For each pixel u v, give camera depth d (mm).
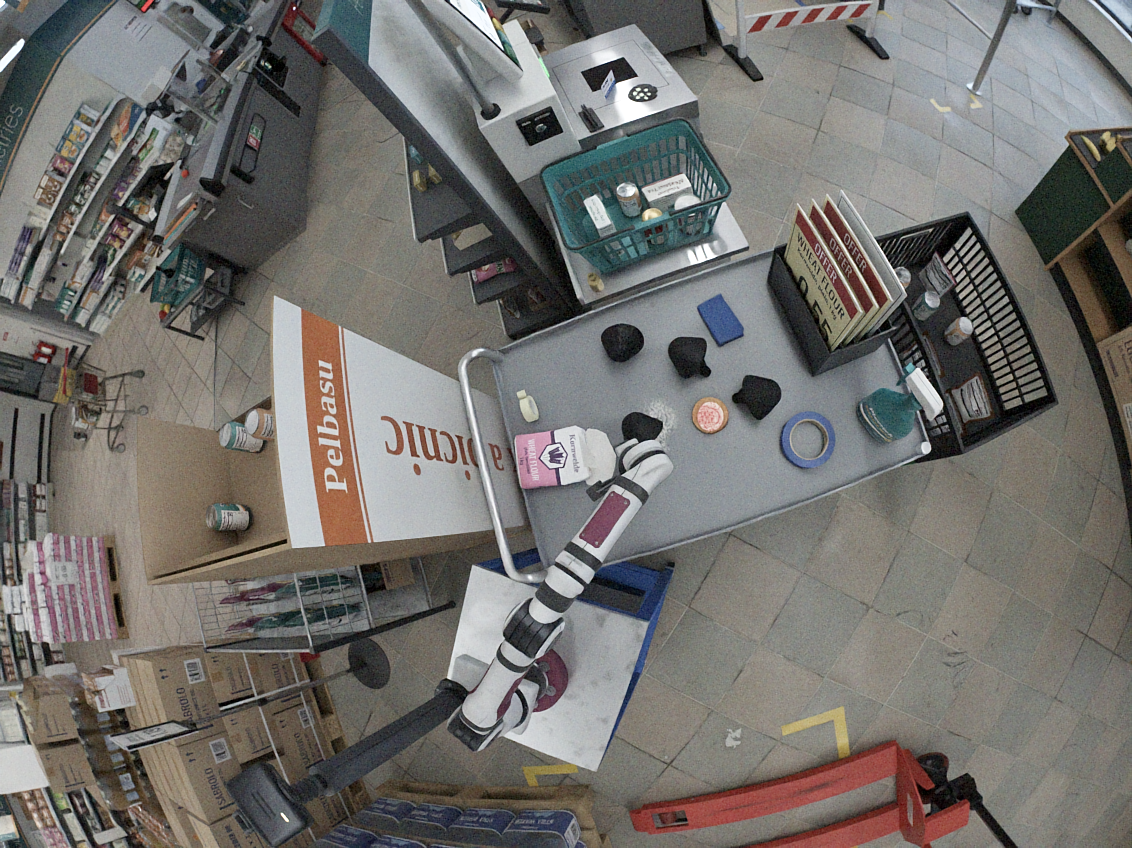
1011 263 1360
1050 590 1102
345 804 1737
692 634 1613
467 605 1033
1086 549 1050
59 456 4837
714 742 1492
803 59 1830
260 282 2828
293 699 1839
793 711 1422
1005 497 1271
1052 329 1254
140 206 2870
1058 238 1123
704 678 1564
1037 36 1233
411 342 2235
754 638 1536
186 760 1109
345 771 473
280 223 2561
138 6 1801
